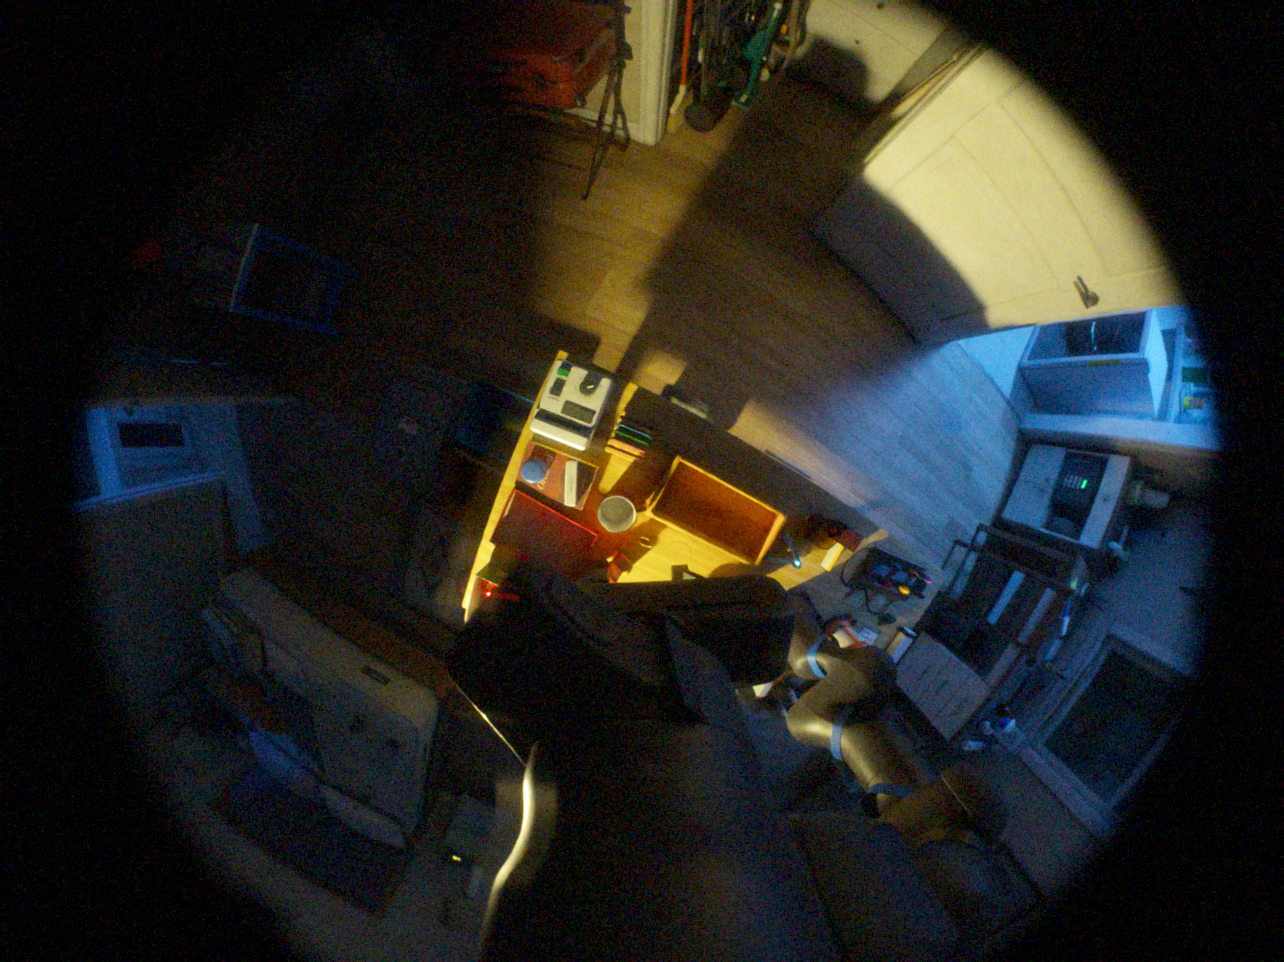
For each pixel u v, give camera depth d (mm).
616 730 82
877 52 546
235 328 899
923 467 1515
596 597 209
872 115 954
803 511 784
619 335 1337
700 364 1377
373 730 1155
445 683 1404
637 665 100
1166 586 541
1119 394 763
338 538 1534
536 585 102
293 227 901
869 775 348
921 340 1301
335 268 1005
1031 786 825
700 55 792
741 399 1419
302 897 719
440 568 1584
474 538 1547
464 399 1252
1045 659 1052
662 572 814
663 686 96
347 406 1350
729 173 1124
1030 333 1286
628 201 1166
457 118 952
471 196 1112
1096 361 808
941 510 1585
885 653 503
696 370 1383
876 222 901
